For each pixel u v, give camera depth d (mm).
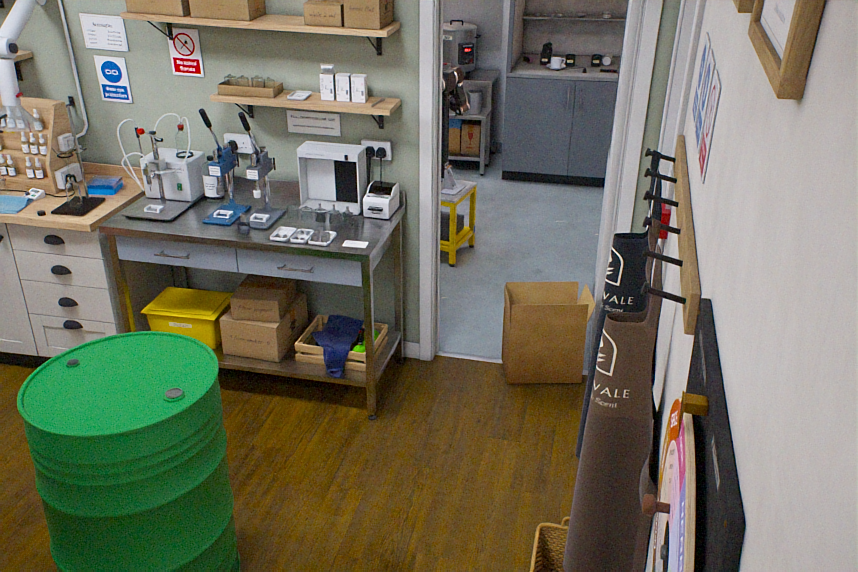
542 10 6986
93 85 4249
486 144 7207
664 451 1503
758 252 1043
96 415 2603
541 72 6547
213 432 2795
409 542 3320
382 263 4308
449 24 7039
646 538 2126
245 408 4104
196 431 2694
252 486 3609
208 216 3918
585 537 2354
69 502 2644
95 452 2539
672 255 2349
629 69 3762
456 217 5376
